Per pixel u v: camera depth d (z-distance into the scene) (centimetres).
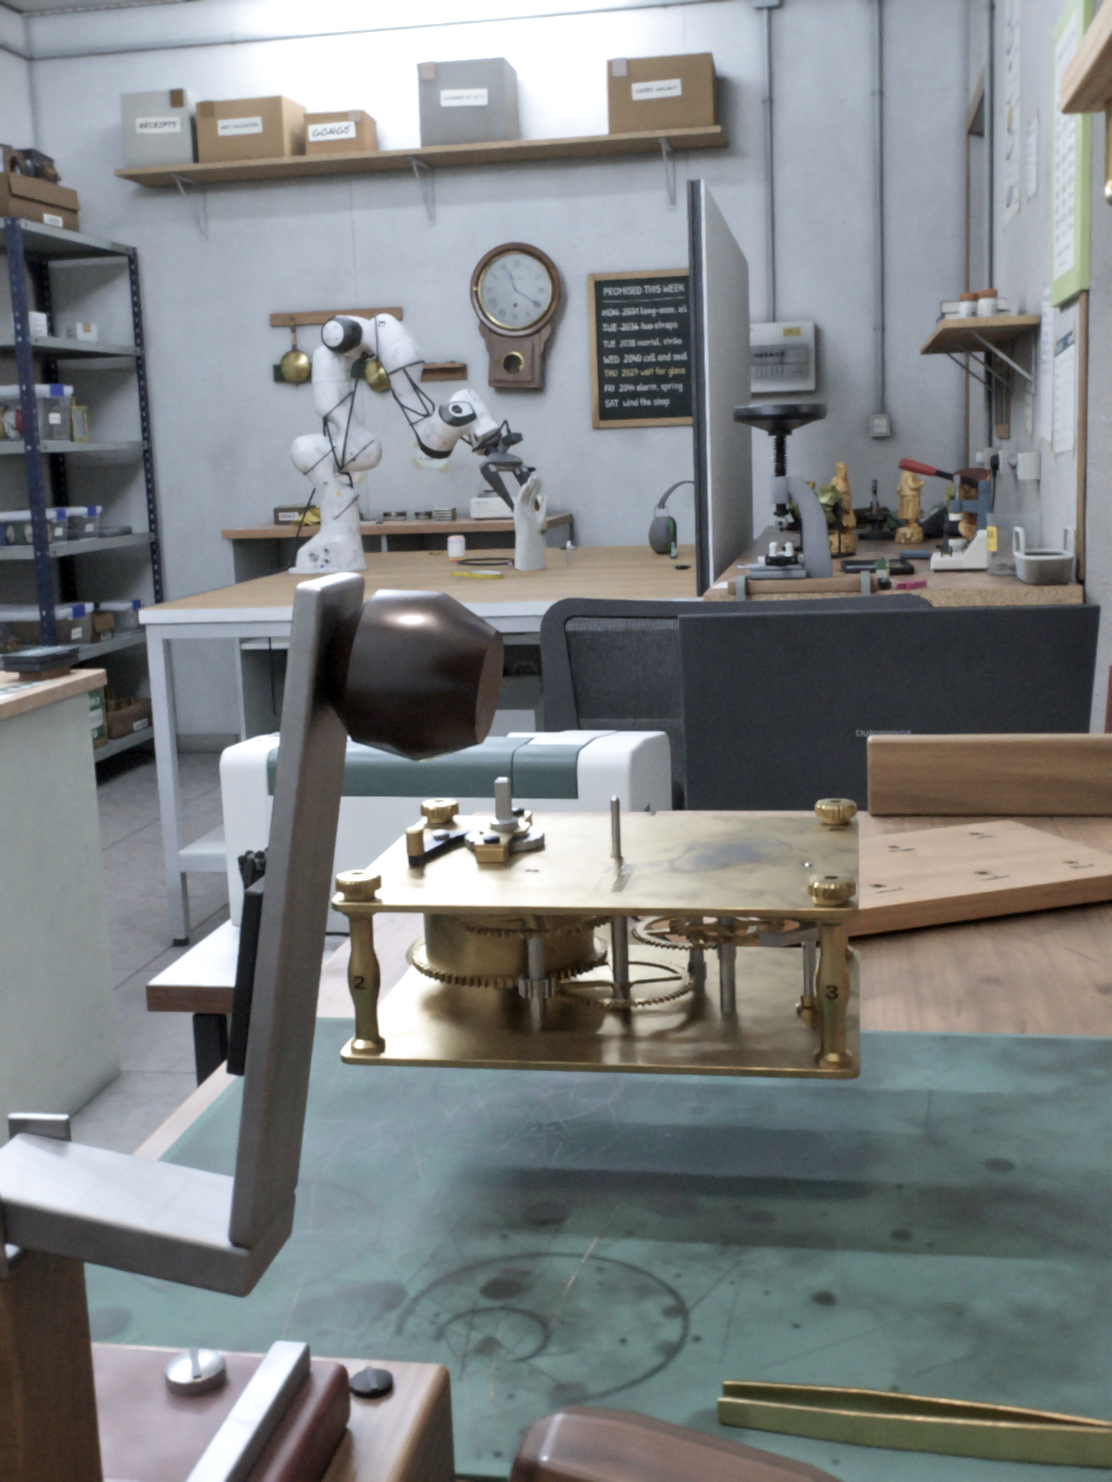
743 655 149.8
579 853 56.4
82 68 617.6
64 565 642.7
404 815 137.4
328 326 463.1
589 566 462.1
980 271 569.8
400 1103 62.4
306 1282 49.2
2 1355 21.8
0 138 599.7
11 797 276.6
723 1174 55.3
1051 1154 55.9
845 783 155.3
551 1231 51.8
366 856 138.8
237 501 635.3
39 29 618.0
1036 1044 65.8
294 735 19.8
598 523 612.5
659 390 599.6
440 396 614.8
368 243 609.9
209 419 631.8
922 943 79.8
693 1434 35.2
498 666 20.5
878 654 148.4
